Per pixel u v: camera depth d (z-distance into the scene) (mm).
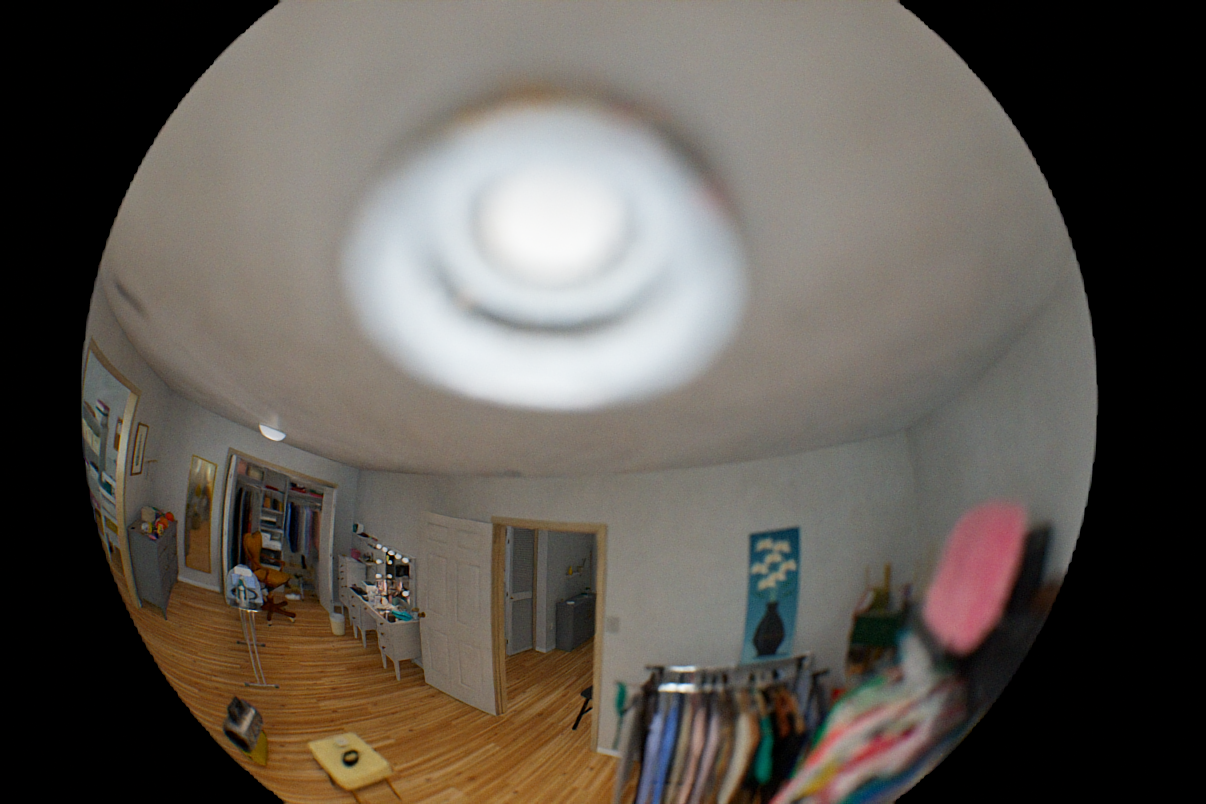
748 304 424
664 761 504
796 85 104
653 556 1662
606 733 1138
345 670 1285
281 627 1287
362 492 3494
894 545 937
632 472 1911
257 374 653
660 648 1366
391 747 617
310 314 415
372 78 96
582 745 1139
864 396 719
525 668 2490
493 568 2088
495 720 1359
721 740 531
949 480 653
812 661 889
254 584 968
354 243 291
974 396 487
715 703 719
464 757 790
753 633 1149
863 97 76
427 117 160
